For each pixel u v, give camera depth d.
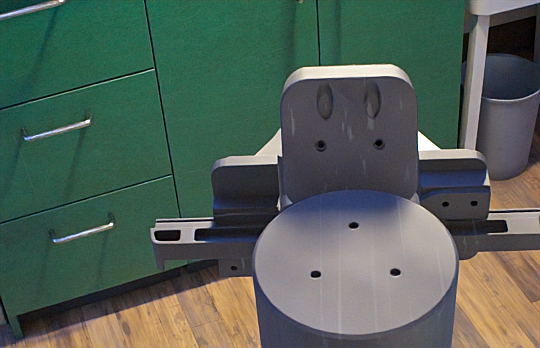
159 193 2.059
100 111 1.888
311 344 0.275
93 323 2.217
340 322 0.272
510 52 2.953
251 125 2.036
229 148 2.052
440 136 2.243
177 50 1.866
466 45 2.892
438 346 0.287
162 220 0.430
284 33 1.927
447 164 0.407
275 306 0.278
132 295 2.276
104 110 1.890
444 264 0.285
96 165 1.960
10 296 2.085
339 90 0.328
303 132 0.333
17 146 1.869
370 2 1.953
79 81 1.832
